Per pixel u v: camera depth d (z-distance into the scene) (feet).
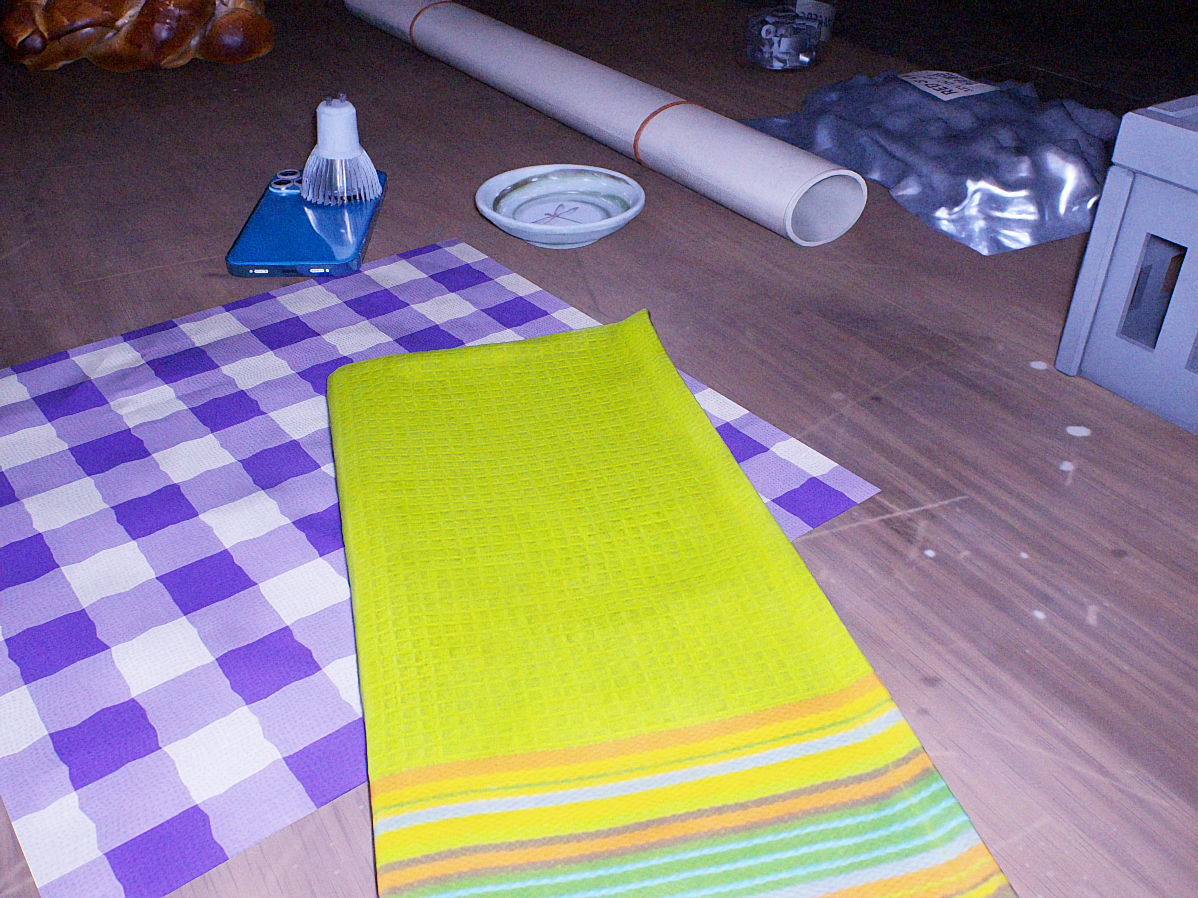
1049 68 5.580
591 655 1.106
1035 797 1.021
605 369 1.551
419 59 3.085
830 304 1.851
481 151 2.463
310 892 0.935
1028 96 2.439
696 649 1.111
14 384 1.613
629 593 1.179
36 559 1.288
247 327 1.764
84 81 2.887
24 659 1.154
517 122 2.633
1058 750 1.067
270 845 0.973
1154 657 1.172
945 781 1.035
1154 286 1.674
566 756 1.005
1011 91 2.411
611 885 0.899
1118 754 1.063
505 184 2.129
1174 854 0.971
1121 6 6.730
